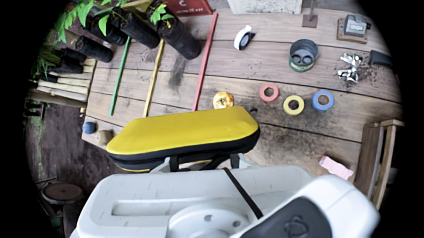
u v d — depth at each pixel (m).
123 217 0.107
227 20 0.658
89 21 0.688
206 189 0.136
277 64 0.575
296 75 0.549
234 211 0.102
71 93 1.454
